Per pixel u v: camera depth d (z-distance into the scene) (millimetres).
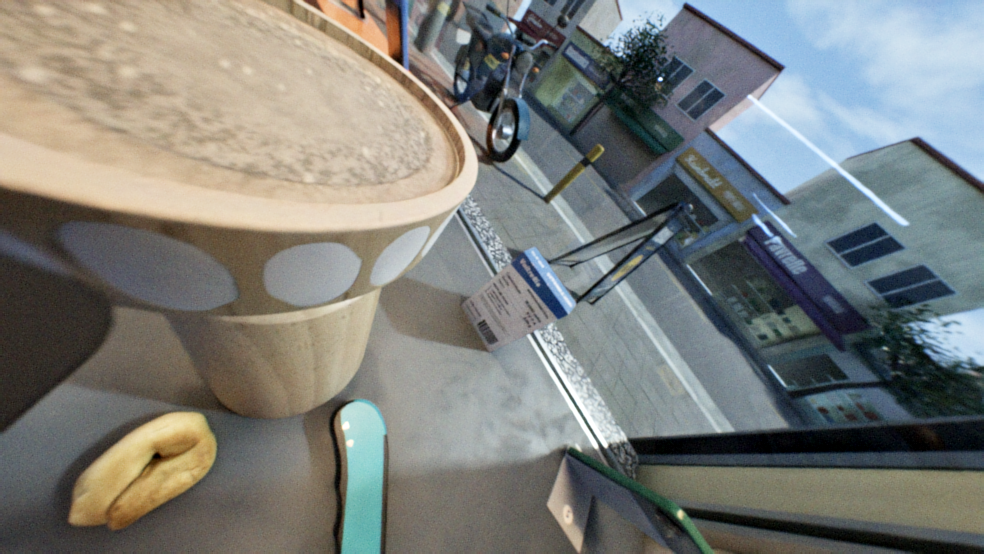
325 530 133
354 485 141
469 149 69
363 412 165
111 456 95
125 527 95
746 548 207
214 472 120
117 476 94
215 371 82
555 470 252
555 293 219
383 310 244
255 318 58
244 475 126
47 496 87
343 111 51
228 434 131
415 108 75
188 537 104
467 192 53
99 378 113
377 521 138
